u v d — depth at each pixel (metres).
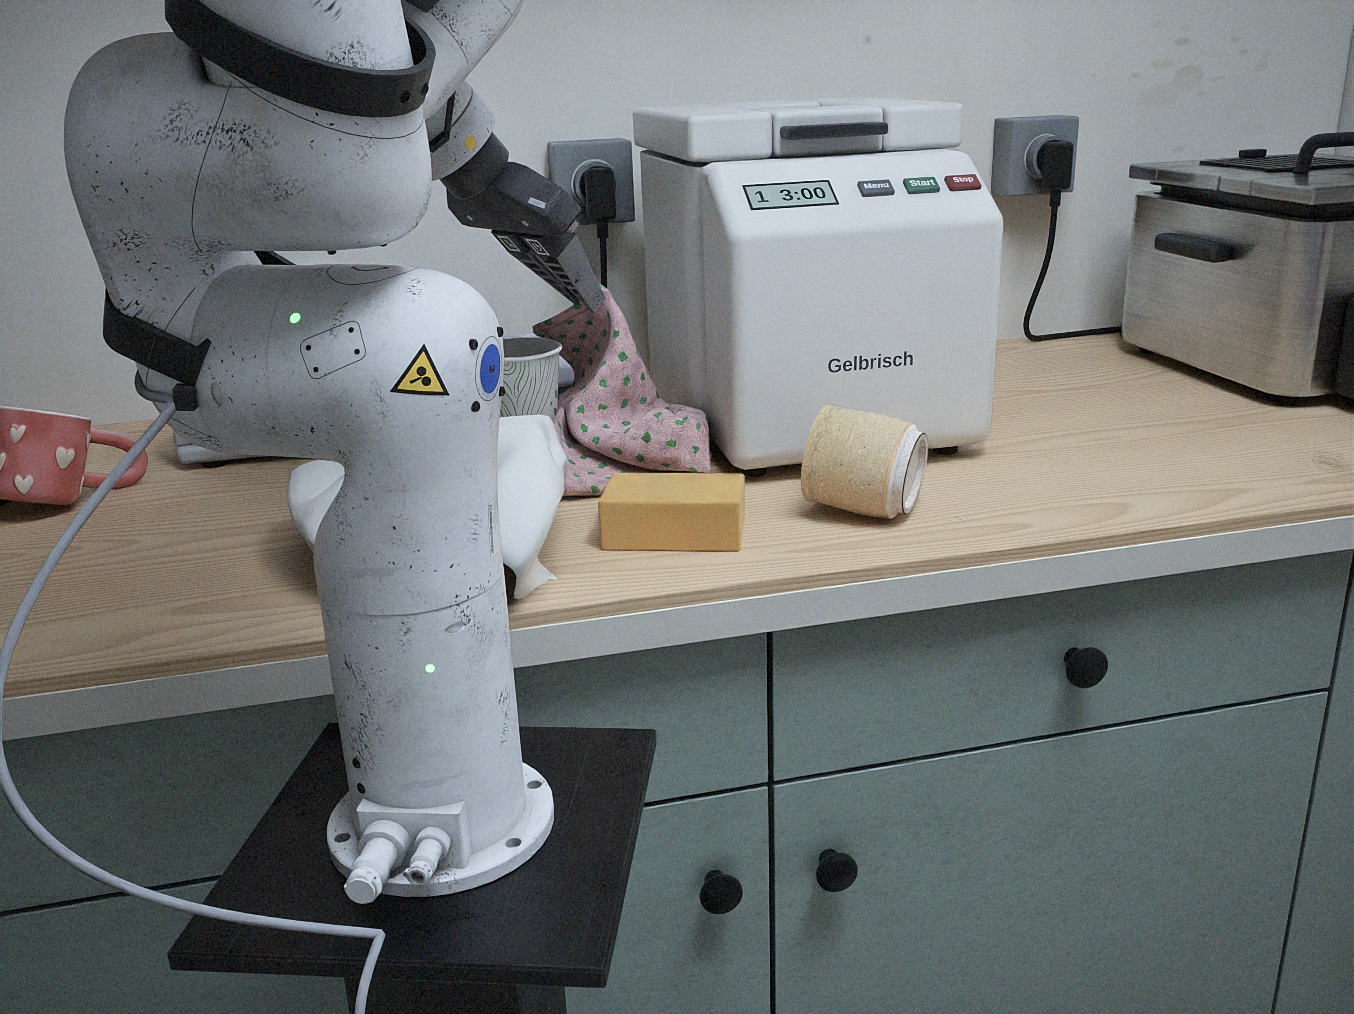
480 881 0.626
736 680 0.880
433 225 1.280
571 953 0.578
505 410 1.034
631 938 0.938
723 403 1.013
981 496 0.972
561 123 1.275
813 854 0.952
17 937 0.816
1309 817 1.070
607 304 1.053
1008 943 1.034
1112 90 1.407
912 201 0.977
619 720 0.869
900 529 0.912
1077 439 1.102
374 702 0.600
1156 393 1.234
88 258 1.213
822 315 0.970
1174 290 1.289
